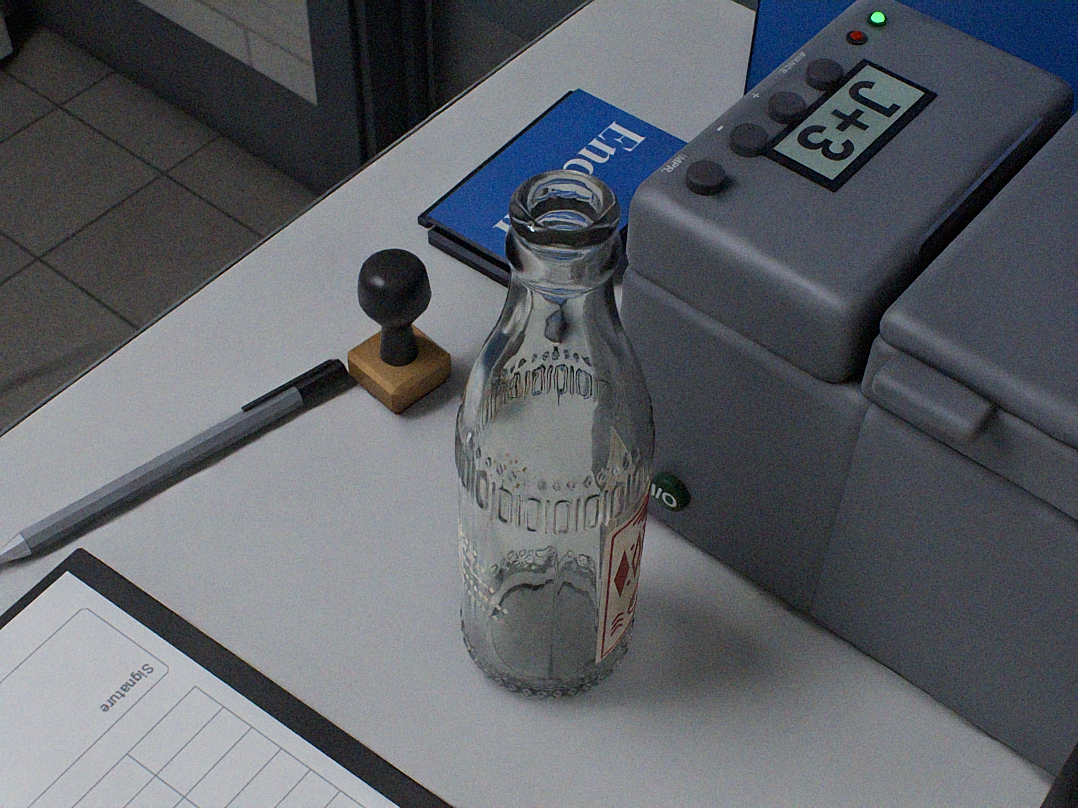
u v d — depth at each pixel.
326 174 1.966
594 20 0.734
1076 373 0.405
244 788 0.487
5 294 1.915
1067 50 0.550
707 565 0.547
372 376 0.577
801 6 0.613
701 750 0.503
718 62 0.717
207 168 2.062
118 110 2.128
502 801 0.490
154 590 0.535
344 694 0.512
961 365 0.409
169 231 1.989
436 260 0.635
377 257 0.551
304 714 0.503
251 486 0.563
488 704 0.511
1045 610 0.445
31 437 0.574
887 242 0.441
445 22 1.786
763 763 0.501
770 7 0.623
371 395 0.590
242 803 0.483
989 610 0.461
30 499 0.557
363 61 1.793
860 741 0.506
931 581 0.470
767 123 0.471
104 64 2.187
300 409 0.585
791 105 0.470
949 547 0.455
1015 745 0.493
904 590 0.481
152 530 0.550
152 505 0.556
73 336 1.876
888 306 0.439
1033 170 0.453
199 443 0.563
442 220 0.626
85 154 2.073
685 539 0.553
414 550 0.547
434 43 1.821
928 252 0.446
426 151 0.675
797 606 0.525
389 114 1.871
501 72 0.709
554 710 0.510
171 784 0.487
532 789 0.493
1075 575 0.428
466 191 0.637
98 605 0.526
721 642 0.528
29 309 1.901
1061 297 0.421
